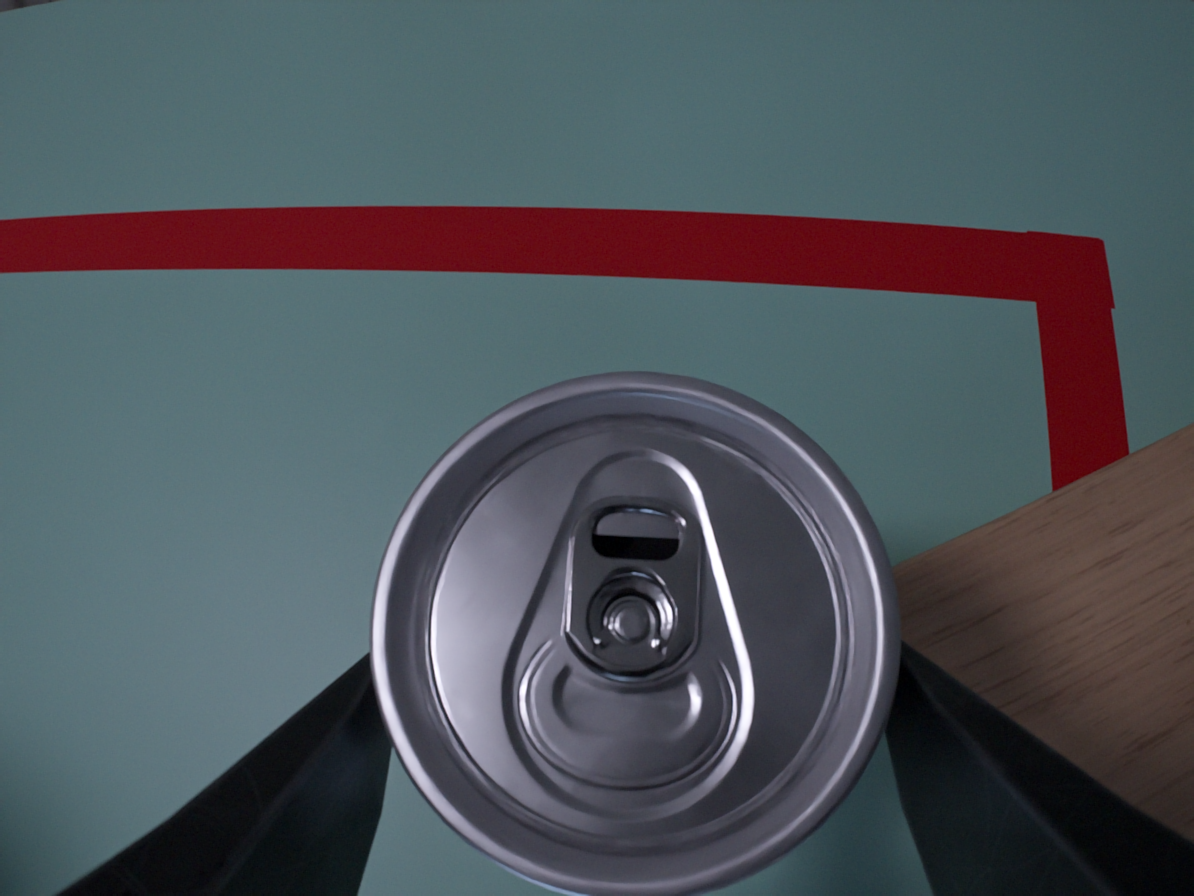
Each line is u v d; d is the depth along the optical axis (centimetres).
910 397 25.4
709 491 9.3
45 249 31.0
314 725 8.3
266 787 7.2
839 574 9.0
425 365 27.4
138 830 23.0
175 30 34.7
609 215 28.6
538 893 21.6
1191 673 20.4
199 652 24.8
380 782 9.4
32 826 23.3
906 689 9.3
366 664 9.6
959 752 8.0
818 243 27.5
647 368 26.6
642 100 30.3
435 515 9.3
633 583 9.1
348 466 26.4
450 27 32.6
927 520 24.1
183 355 28.5
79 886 5.7
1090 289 26.0
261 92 32.5
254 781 7.3
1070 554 21.9
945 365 25.6
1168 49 29.3
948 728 8.2
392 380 27.3
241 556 25.7
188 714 24.1
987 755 7.5
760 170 28.7
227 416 27.5
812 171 28.5
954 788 8.1
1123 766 19.8
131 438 27.6
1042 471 24.2
